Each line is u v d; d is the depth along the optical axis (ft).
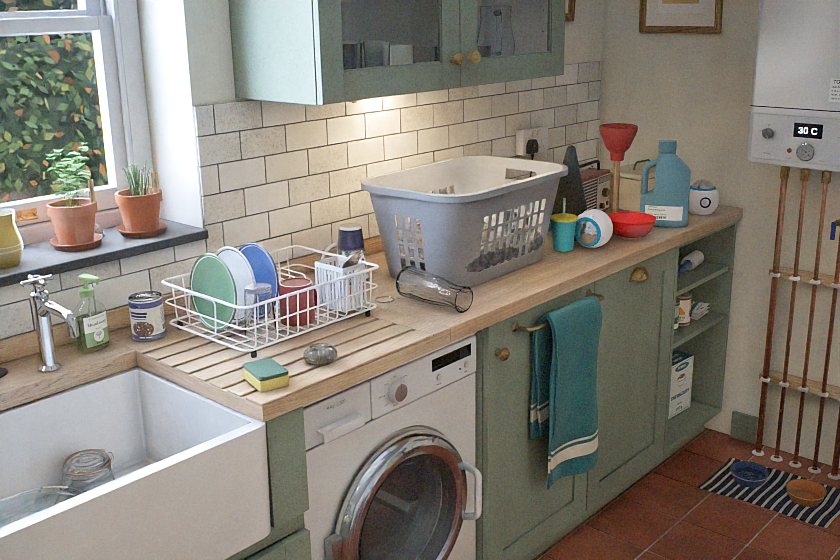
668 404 10.557
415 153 9.492
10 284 6.500
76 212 6.975
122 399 6.776
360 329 7.165
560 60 9.288
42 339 6.374
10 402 6.165
